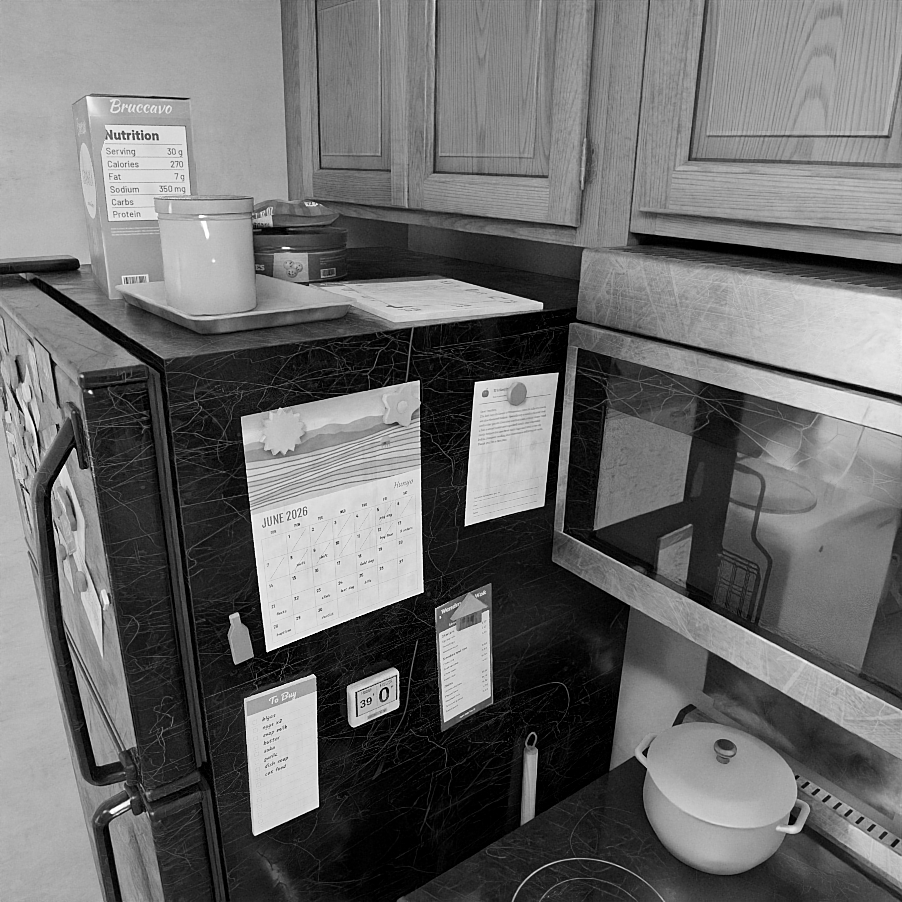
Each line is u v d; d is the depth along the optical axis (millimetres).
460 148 1111
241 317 808
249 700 867
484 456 983
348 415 842
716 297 750
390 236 1796
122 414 696
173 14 1383
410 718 1047
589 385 895
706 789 1057
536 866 1089
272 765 915
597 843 1128
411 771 1082
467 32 1050
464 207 1129
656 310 811
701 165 807
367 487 887
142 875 1009
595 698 1311
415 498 935
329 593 899
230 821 912
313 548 867
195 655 829
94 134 925
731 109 763
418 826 1128
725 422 756
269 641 867
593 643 1257
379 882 1114
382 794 1060
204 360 727
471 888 1052
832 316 661
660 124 832
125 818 1030
